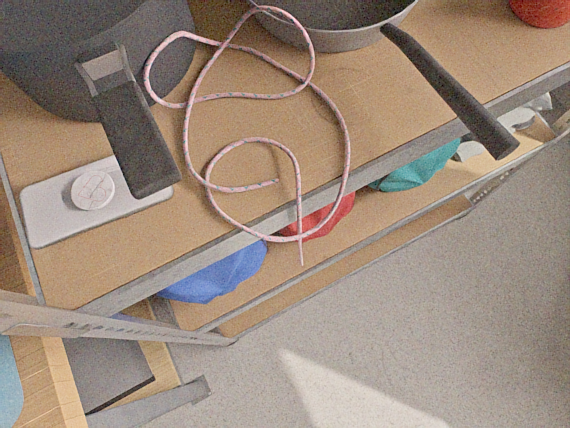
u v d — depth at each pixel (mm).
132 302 375
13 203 369
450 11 440
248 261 645
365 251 1189
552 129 840
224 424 1099
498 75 408
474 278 1228
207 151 384
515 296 1207
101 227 358
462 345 1160
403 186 717
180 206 364
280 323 1192
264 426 1095
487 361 1143
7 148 389
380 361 1149
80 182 360
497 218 1296
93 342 970
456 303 1202
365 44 414
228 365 1153
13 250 477
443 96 339
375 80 410
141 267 344
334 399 1116
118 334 443
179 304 726
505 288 1216
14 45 296
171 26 357
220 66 420
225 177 374
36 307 273
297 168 359
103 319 369
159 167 262
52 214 355
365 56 421
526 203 1312
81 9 304
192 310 722
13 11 304
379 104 399
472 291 1214
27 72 323
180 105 395
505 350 1153
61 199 360
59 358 454
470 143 798
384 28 380
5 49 295
